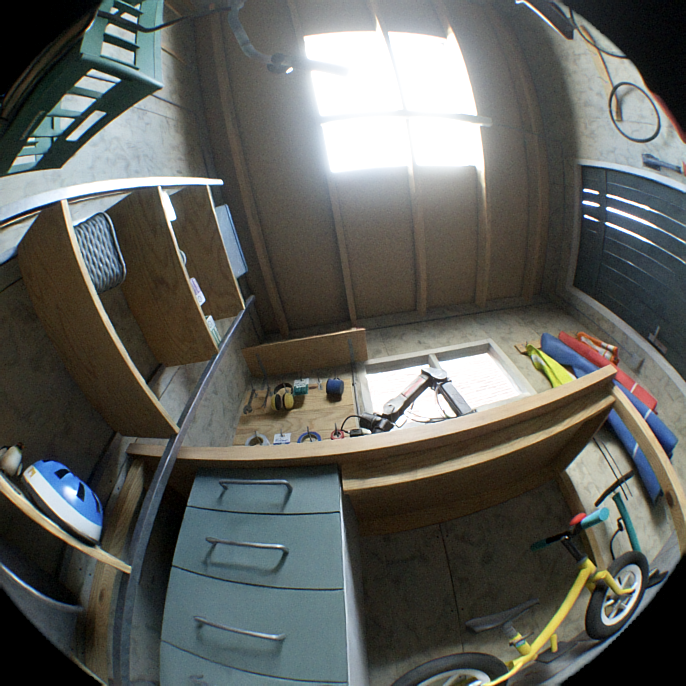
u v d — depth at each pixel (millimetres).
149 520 325
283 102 1159
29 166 135
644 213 512
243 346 1682
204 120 1154
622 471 494
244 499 462
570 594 171
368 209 1623
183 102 860
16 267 230
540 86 762
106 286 387
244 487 488
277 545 340
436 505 757
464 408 797
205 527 401
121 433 533
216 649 163
